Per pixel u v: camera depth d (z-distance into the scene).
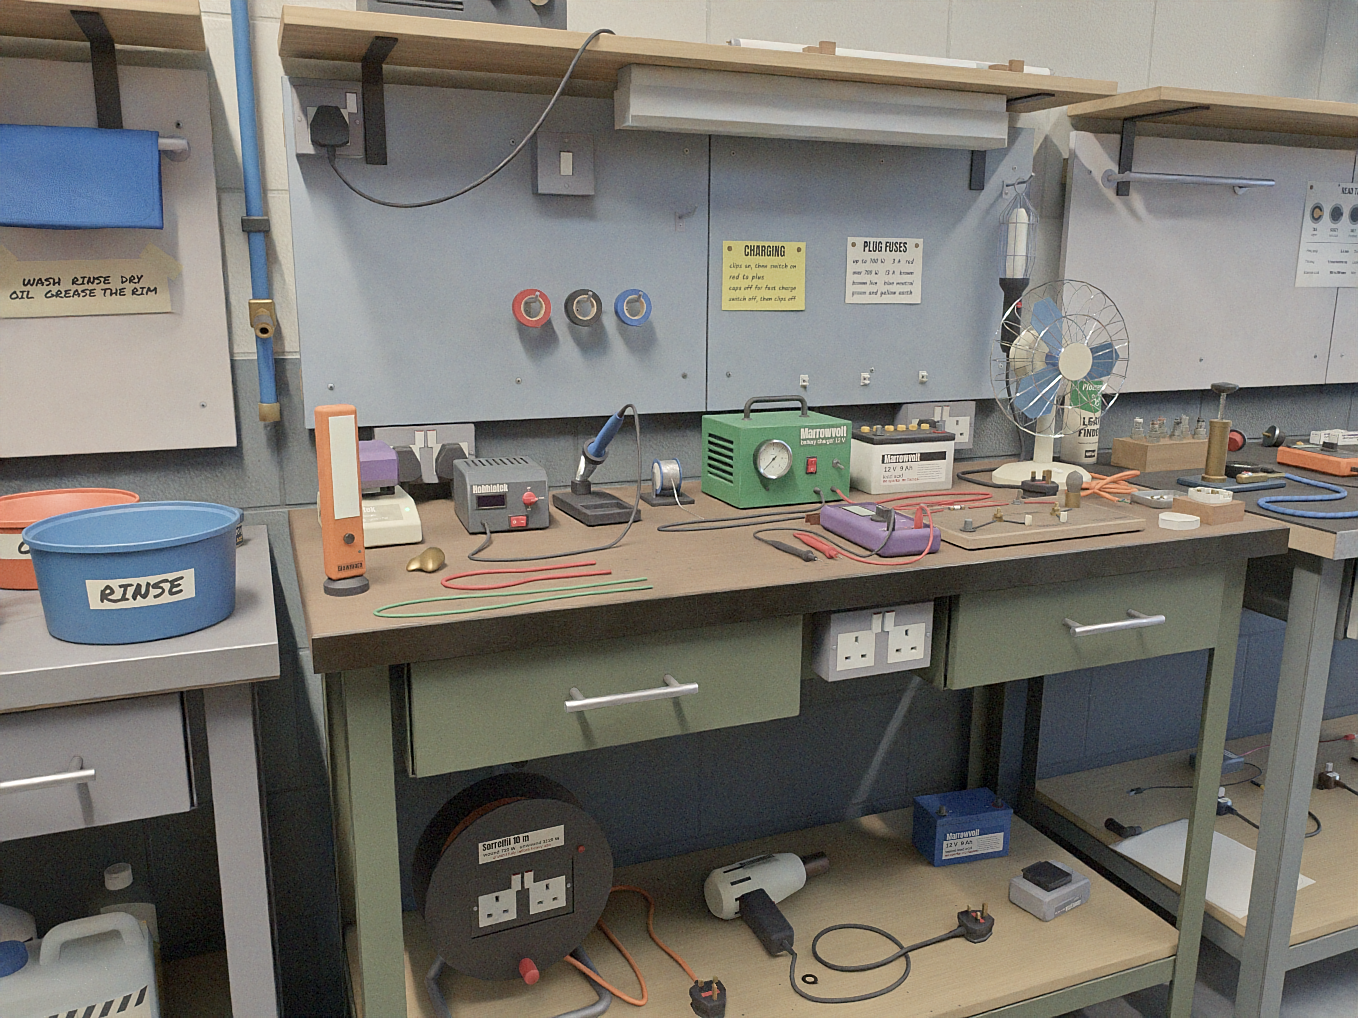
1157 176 1.937
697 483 1.786
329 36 1.324
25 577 1.229
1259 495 1.727
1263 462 2.030
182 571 1.071
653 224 1.672
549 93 1.607
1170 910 1.862
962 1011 1.533
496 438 1.682
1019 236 1.867
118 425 1.448
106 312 1.413
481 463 1.514
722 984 1.530
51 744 1.029
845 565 1.296
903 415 1.920
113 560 1.034
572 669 1.164
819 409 1.889
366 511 1.366
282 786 1.665
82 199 1.308
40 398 1.407
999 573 1.337
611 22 1.620
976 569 1.322
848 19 1.762
